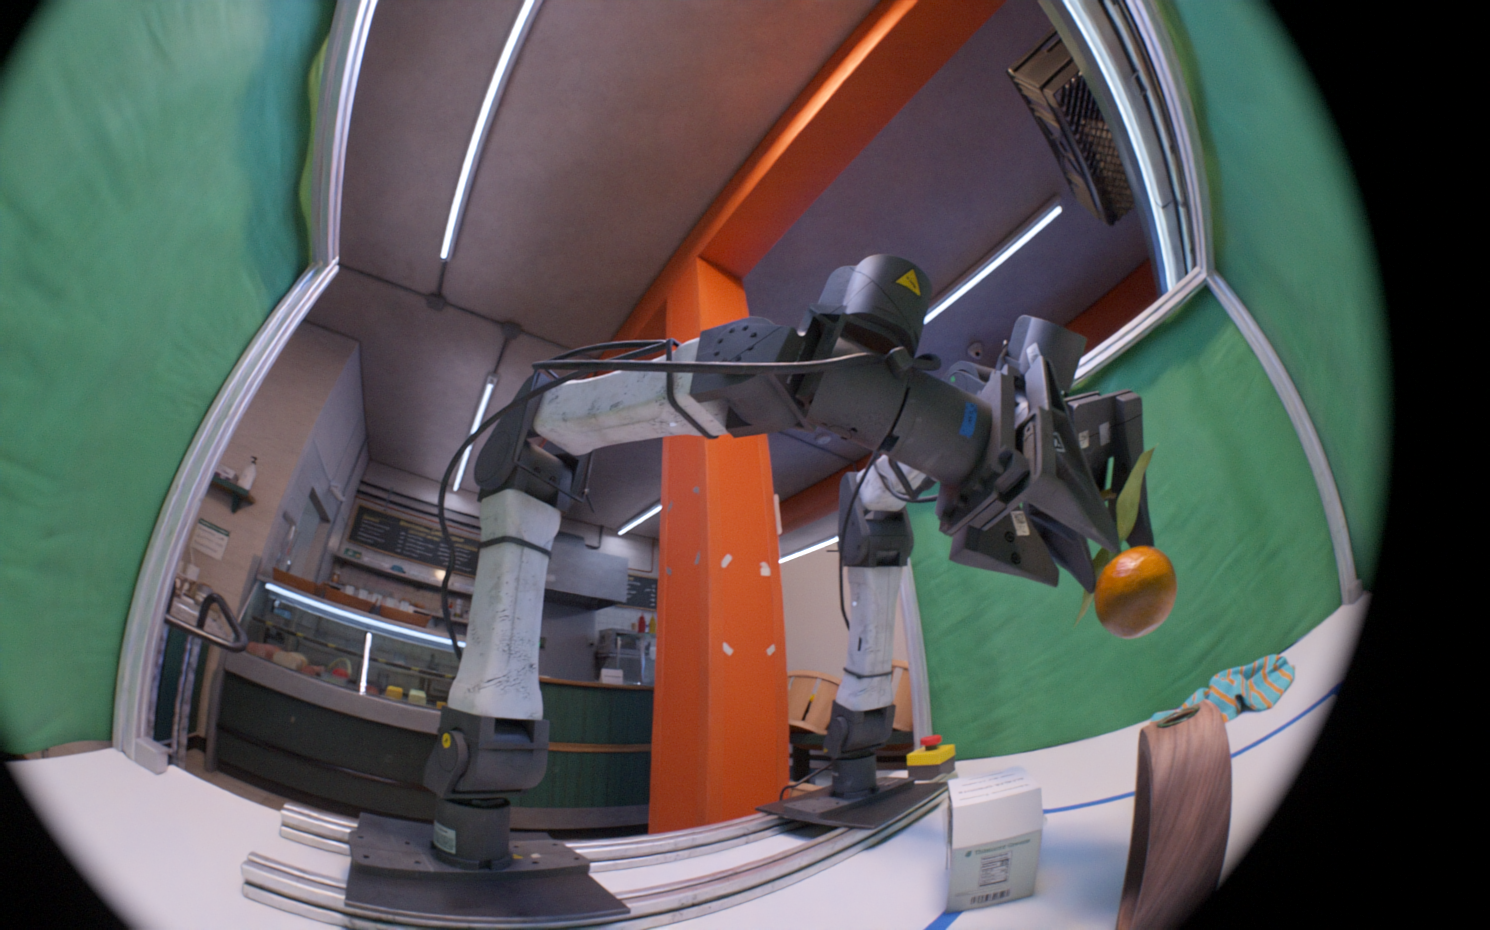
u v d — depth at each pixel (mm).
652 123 1711
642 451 4060
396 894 126
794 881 235
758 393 273
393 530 4289
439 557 4426
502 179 1938
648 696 2441
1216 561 256
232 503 1824
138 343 182
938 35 1005
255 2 129
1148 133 431
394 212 2046
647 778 2112
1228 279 271
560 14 1285
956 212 1892
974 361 2830
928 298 244
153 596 199
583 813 1817
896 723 895
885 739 419
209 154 190
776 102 1585
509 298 2598
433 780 225
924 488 261
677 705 1016
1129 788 136
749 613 1117
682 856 317
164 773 118
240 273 318
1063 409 178
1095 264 1910
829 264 2293
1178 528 345
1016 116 1360
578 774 1958
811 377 253
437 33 1287
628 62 1475
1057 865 103
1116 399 194
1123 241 1695
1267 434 201
